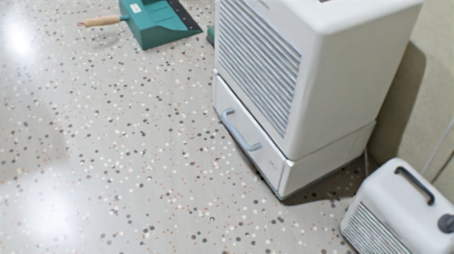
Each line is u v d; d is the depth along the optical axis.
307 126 0.746
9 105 1.158
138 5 1.347
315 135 0.790
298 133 0.761
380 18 0.622
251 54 0.796
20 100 1.172
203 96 1.197
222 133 1.110
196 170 1.032
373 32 0.640
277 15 0.661
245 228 0.932
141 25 1.274
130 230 0.920
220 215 0.952
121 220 0.935
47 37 1.368
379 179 0.762
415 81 0.838
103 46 1.336
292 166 0.835
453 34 0.704
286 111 0.759
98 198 0.970
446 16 0.703
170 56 1.307
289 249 0.900
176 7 1.478
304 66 0.650
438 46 0.748
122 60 1.292
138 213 0.949
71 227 0.917
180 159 1.052
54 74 1.246
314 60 0.624
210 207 0.965
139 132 1.105
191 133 1.107
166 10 1.467
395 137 0.962
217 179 1.016
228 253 0.892
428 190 0.713
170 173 1.024
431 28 0.746
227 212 0.958
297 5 0.613
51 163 1.031
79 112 1.146
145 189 0.992
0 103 1.163
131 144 1.078
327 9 0.601
